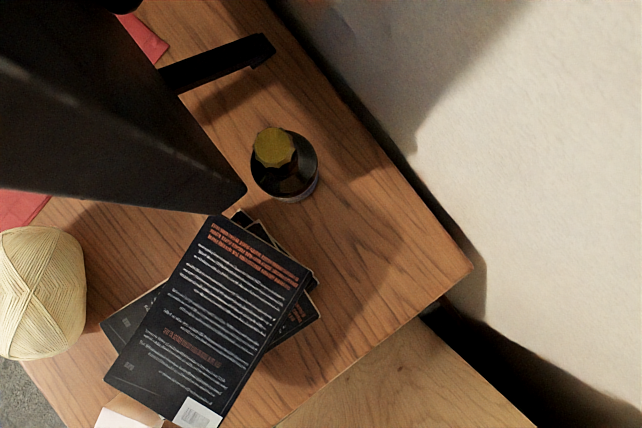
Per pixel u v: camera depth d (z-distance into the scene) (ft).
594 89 0.598
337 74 1.696
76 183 0.547
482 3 0.680
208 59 1.473
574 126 0.685
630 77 0.534
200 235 1.408
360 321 1.608
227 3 1.650
